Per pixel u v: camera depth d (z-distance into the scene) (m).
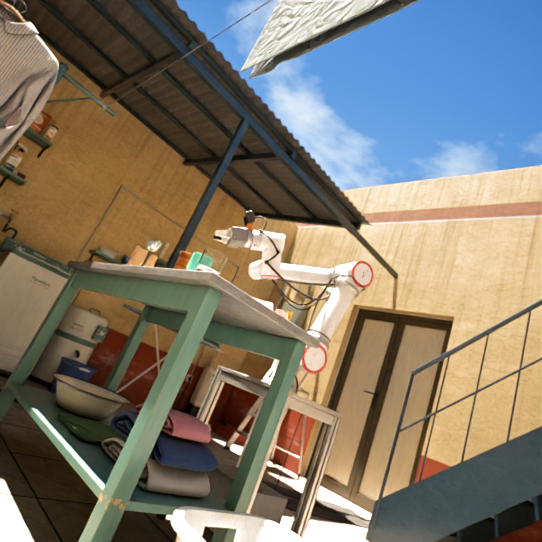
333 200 3.740
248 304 1.148
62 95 3.681
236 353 5.218
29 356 1.739
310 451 4.150
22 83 1.507
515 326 3.414
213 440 4.043
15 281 2.953
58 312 1.814
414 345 4.066
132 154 4.161
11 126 1.469
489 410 3.229
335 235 5.381
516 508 2.802
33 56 1.519
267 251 1.599
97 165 3.918
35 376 3.259
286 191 3.998
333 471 3.954
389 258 4.618
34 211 3.553
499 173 4.251
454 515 2.307
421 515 2.410
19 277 2.970
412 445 3.610
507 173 4.190
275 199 4.470
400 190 5.034
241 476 1.221
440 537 2.298
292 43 0.903
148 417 0.977
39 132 3.464
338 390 4.346
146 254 1.654
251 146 3.571
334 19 0.825
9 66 1.476
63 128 3.696
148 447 0.977
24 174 3.491
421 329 4.103
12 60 1.475
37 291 3.056
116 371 2.009
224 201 5.006
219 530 1.176
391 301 4.317
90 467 1.066
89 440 1.280
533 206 3.835
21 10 3.347
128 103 4.040
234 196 5.014
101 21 2.883
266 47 0.995
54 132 3.532
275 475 3.503
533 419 3.017
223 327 1.667
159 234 4.402
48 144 3.443
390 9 0.756
